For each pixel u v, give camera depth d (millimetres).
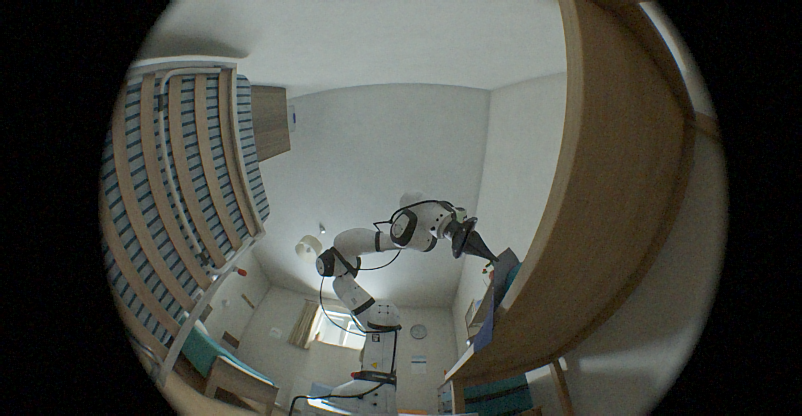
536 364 513
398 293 3047
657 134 87
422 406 1511
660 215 157
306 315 2674
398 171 2038
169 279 140
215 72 231
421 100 1682
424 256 2609
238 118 447
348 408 225
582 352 384
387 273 2798
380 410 254
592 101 99
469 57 763
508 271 381
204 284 284
